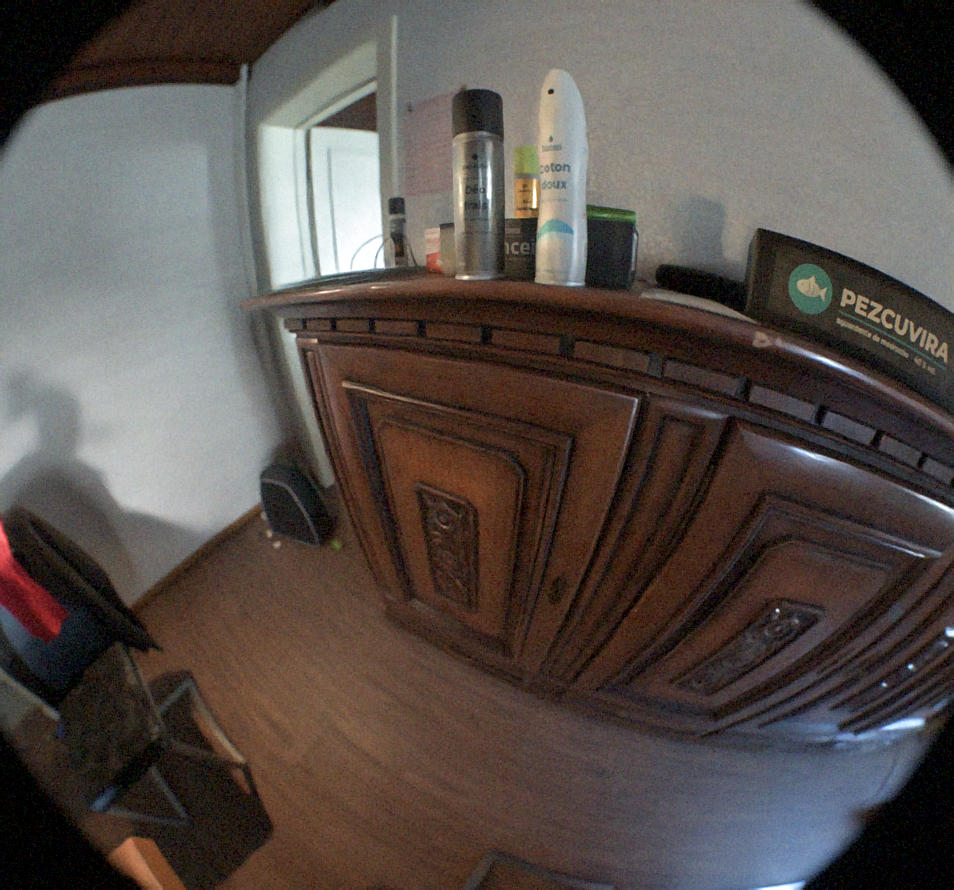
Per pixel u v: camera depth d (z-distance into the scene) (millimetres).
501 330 315
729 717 434
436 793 580
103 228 502
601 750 663
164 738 310
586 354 282
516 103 458
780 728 353
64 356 528
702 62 217
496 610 637
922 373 83
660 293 237
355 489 672
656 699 548
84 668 319
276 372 1464
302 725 723
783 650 286
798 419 196
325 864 309
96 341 651
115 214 522
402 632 1092
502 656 763
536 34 323
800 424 195
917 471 108
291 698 802
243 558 1334
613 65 314
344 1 330
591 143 451
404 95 534
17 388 343
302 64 535
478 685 912
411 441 494
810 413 180
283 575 1279
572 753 672
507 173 571
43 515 485
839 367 118
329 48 475
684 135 346
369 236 1446
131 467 906
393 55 452
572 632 564
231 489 1446
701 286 348
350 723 763
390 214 627
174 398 1062
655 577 380
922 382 85
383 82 513
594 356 279
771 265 179
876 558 168
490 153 203
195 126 607
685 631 401
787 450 212
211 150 746
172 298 918
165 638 852
